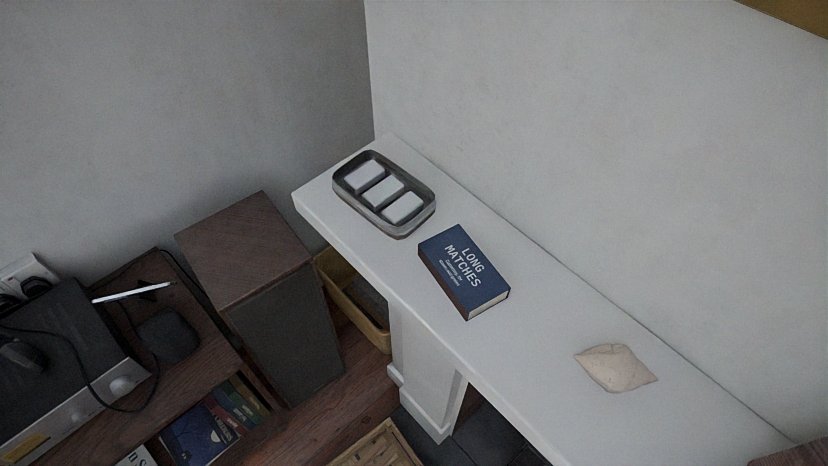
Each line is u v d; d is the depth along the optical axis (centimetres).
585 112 45.7
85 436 99.1
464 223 65.3
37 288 104.1
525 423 50.7
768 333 44.5
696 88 36.7
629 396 52.2
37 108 88.3
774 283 41.1
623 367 49.9
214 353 109.5
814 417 46.1
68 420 95.3
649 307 54.5
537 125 51.3
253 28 108.7
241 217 119.1
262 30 110.5
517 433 168.4
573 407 51.5
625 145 44.4
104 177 105.6
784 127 33.7
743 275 43.0
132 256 124.3
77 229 108.8
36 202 98.6
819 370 42.7
